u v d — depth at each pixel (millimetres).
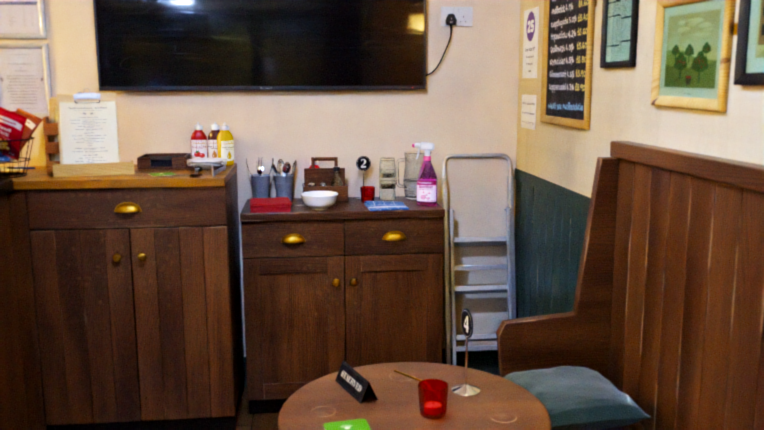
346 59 3349
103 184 2838
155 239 2915
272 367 3225
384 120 3466
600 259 2348
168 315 2971
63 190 2845
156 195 2886
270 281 3159
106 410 3010
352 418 1619
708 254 1794
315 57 3333
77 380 2976
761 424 1599
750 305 1628
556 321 2368
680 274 1932
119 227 2892
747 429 1649
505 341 2360
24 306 2905
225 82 3309
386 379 1831
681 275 1927
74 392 2983
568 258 2884
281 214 3087
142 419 3033
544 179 3148
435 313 3254
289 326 3201
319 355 3238
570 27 2791
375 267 3190
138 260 2921
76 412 2998
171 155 3364
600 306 2375
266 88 3332
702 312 1827
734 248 1686
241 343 3462
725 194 1717
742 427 1668
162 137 3371
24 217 2848
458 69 3463
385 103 3453
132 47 3242
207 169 3156
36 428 2993
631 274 2224
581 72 2690
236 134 3404
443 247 3517
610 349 2389
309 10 3296
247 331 3177
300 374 3244
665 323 2019
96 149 2975
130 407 3019
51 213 2855
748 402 1644
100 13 3204
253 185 3346
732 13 1738
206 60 3285
